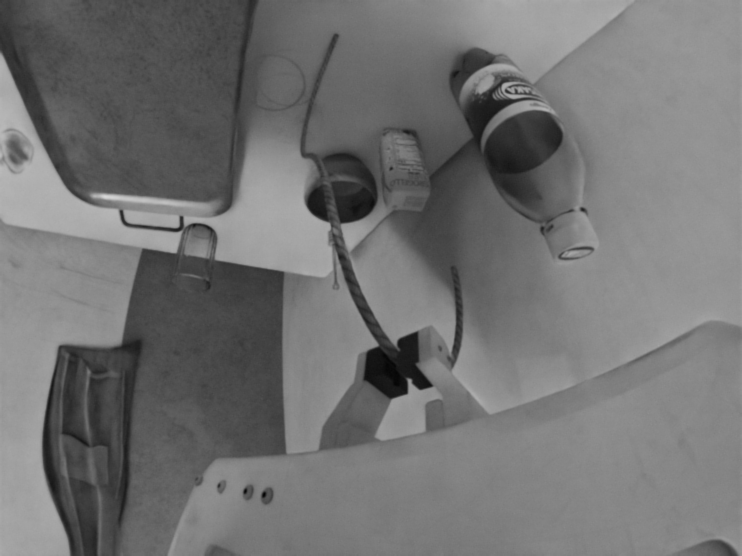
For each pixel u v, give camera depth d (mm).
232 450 718
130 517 467
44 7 91
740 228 111
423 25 202
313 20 189
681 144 146
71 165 247
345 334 567
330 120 294
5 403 370
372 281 510
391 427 403
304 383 726
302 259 577
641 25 157
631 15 162
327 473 72
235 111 247
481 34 209
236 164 329
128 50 162
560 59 226
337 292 626
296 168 354
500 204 303
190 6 149
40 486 351
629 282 183
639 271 177
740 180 109
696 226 140
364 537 53
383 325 461
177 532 76
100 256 688
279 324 973
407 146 295
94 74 166
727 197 118
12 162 200
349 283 110
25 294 498
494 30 205
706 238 133
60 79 152
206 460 664
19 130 172
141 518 483
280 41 202
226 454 703
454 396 78
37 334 495
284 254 550
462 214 352
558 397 54
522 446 50
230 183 337
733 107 105
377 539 51
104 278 678
